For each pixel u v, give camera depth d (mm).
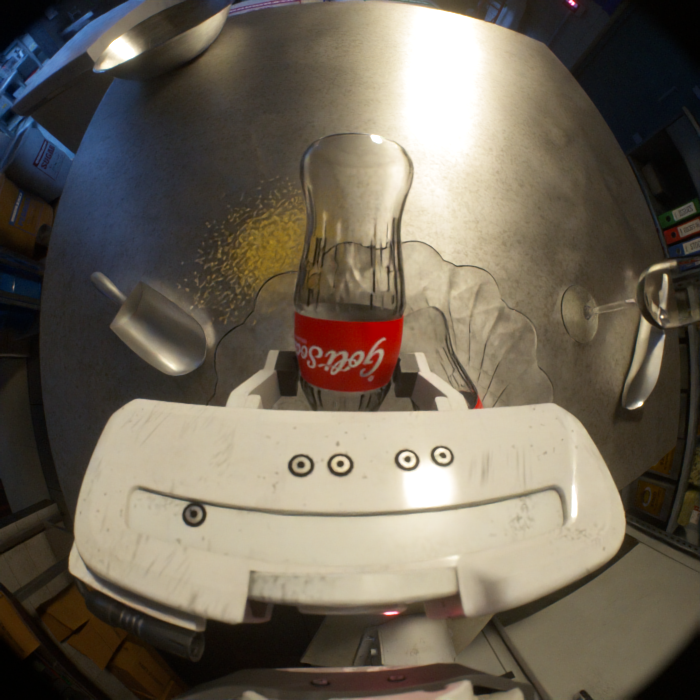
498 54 281
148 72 218
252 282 241
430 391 126
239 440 87
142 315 233
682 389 752
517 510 69
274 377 128
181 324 232
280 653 981
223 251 242
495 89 271
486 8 1175
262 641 984
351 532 67
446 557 59
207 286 239
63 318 230
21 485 943
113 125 246
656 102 501
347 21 272
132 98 250
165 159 245
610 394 251
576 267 257
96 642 449
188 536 61
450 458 84
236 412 96
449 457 84
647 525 742
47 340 227
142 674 548
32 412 994
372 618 342
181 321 231
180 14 205
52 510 907
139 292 225
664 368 259
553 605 638
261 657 971
